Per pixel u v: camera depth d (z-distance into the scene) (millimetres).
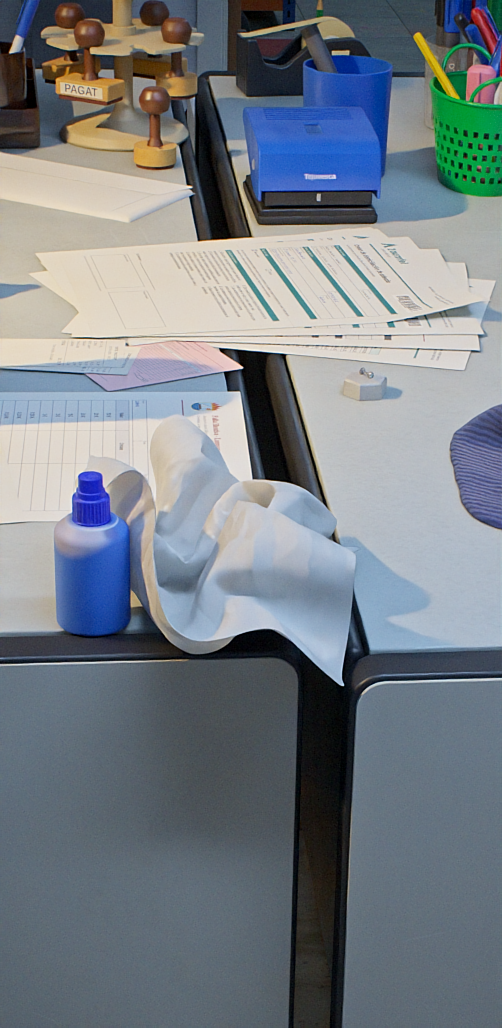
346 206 1750
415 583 1137
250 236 1746
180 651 1058
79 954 1137
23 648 1055
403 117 2097
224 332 1485
